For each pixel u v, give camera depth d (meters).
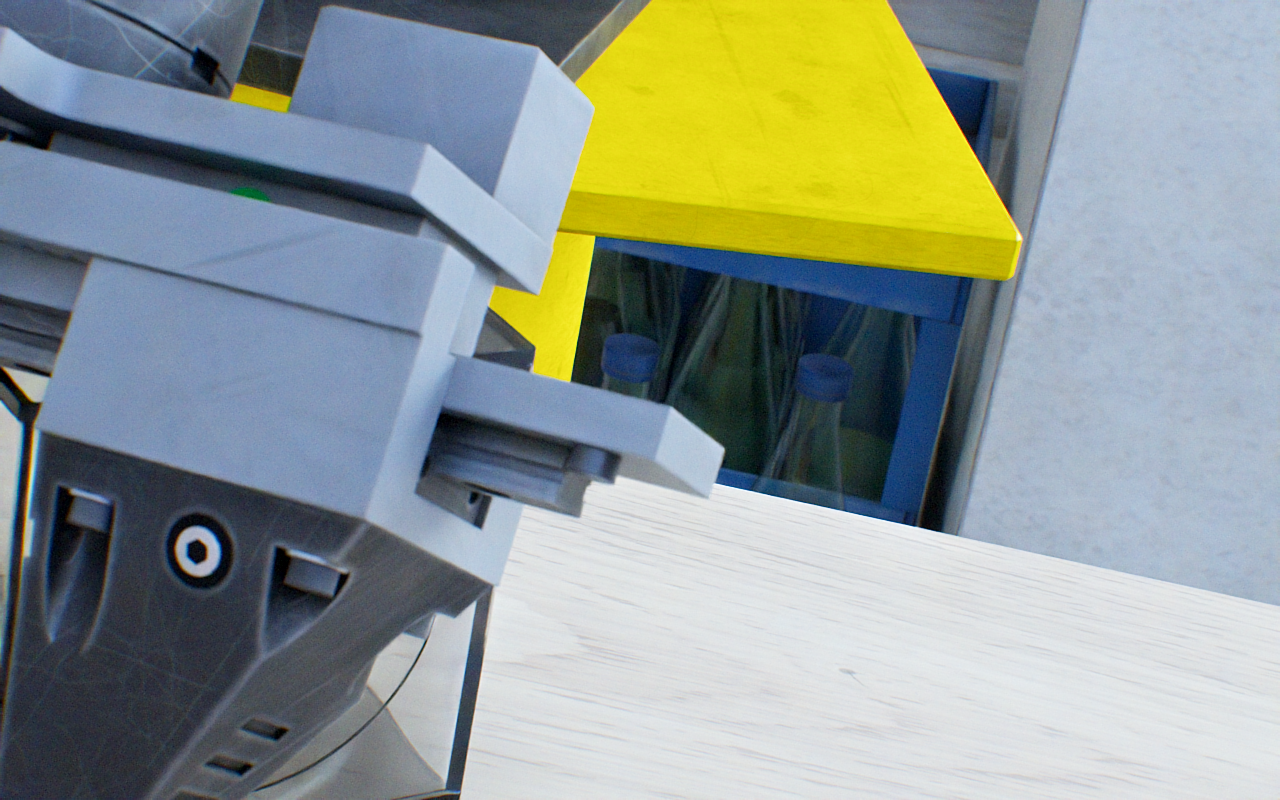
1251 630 0.554
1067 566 0.564
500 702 0.487
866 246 0.669
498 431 0.338
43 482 0.340
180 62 0.361
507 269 0.358
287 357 0.331
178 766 0.338
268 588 0.331
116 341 0.338
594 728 0.485
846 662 0.518
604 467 0.329
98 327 0.339
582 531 0.544
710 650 0.514
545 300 0.769
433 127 0.359
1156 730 0.515
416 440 0.330
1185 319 1.627
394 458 0.327
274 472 0.328
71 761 0.343
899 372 2.226
